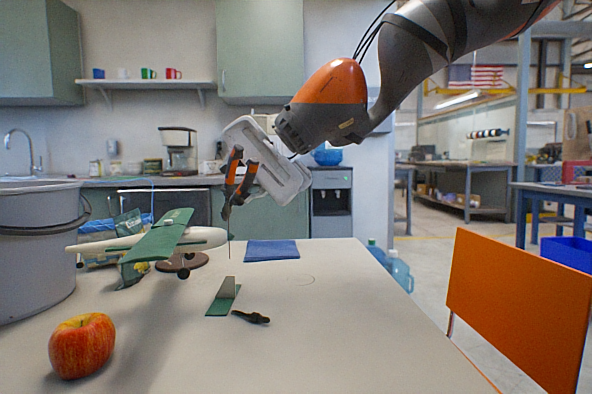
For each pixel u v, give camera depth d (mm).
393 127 2422
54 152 2295
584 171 2664
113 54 2258
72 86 2138
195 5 2261
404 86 535
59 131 2284
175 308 563
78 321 410
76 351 373
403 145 9085
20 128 2266
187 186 1892
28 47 1924
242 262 805
